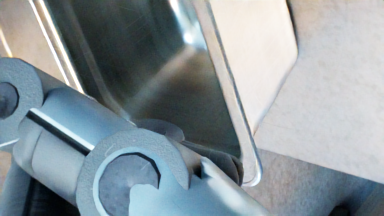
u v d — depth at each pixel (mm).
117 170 170
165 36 692
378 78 606
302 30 622
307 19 613
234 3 551
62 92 184
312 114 671
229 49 551
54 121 179
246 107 574
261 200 1017
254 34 574
